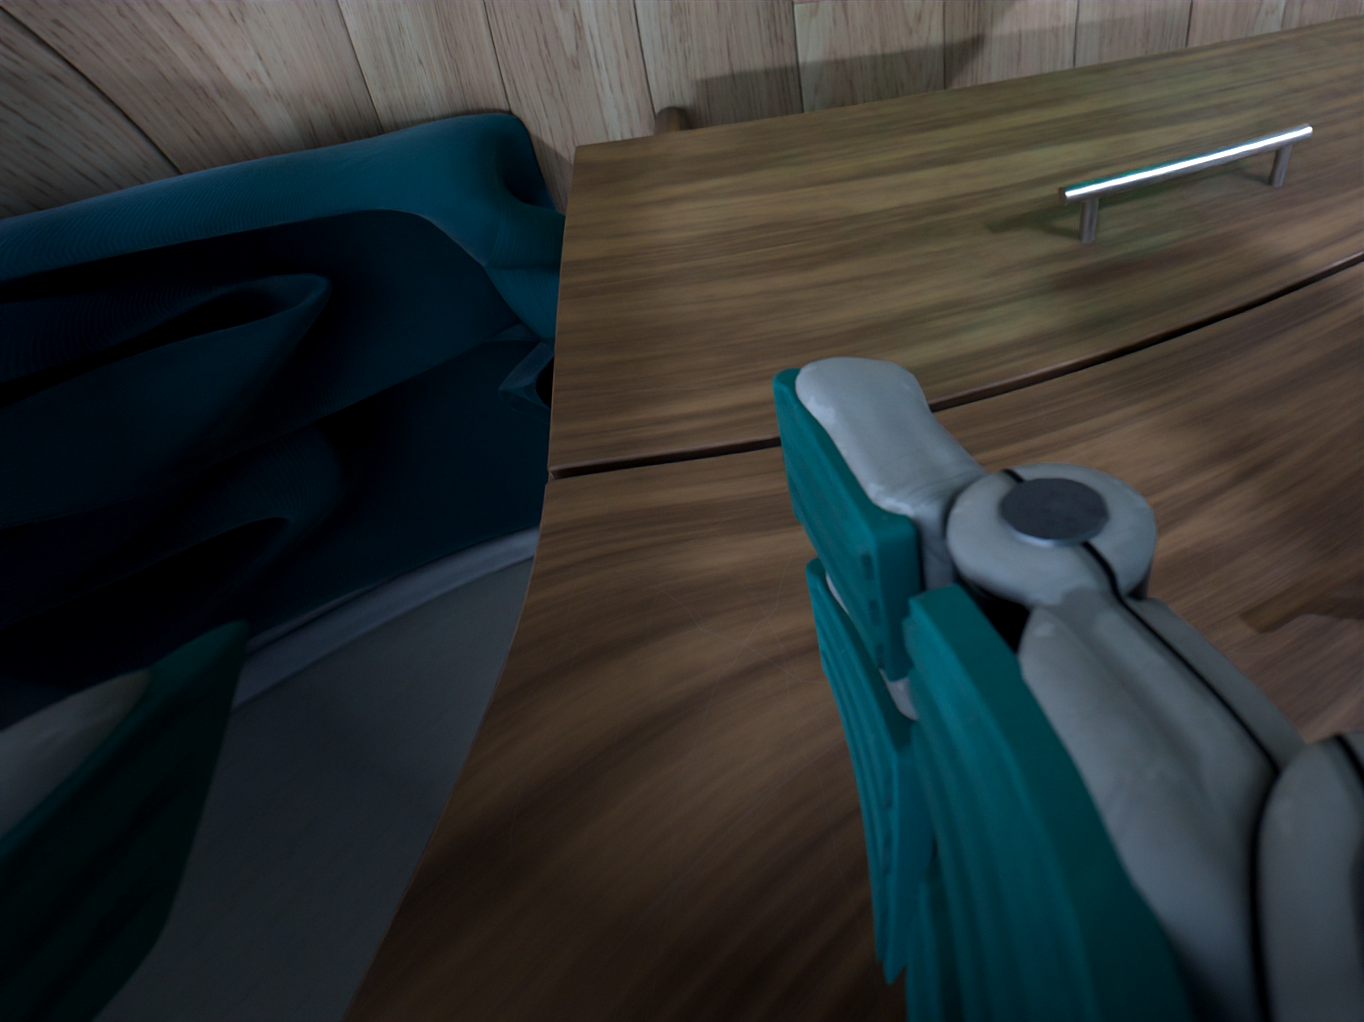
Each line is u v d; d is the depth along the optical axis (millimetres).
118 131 417
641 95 582
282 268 478
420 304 524
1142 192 444
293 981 425
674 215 392
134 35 401
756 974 143
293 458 469
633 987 144
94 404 397
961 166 459
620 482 236
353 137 474
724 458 258
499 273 507
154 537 439
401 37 469
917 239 396
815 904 148
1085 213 394
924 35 672
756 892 150
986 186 442
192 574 487
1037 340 337
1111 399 307
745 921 147
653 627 190
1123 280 376
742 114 627
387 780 469
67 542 412
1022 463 274
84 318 407
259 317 478
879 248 387
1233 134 504
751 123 483
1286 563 229
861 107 512
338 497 497
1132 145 488
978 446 281
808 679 183
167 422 399
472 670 506
